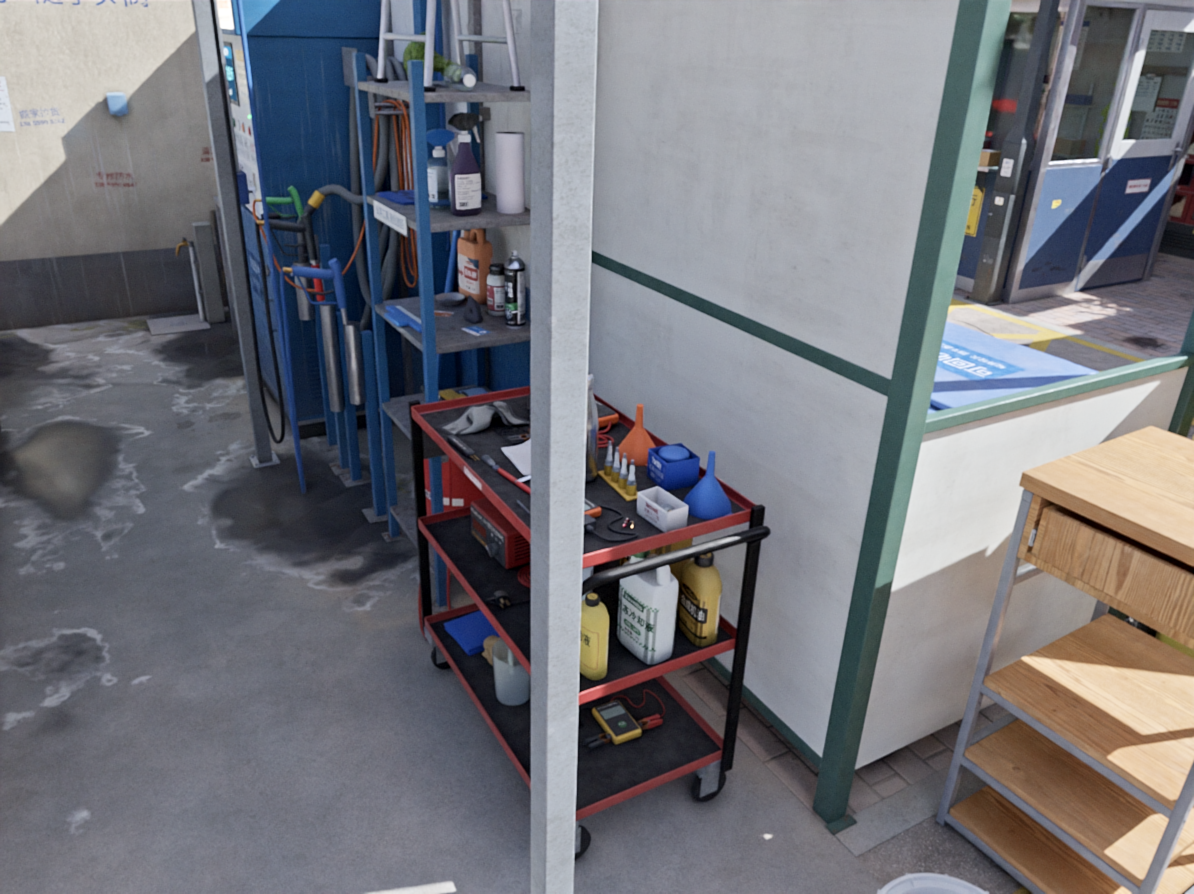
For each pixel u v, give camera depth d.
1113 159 6.708
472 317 2.865
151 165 5.544
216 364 5.072
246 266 3.392
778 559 2.246
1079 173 6.572
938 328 1.720
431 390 2.704
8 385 4.698
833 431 1.987
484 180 3.123
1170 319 6.508
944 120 1.576
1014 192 6.364
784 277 2.032
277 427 4.324
